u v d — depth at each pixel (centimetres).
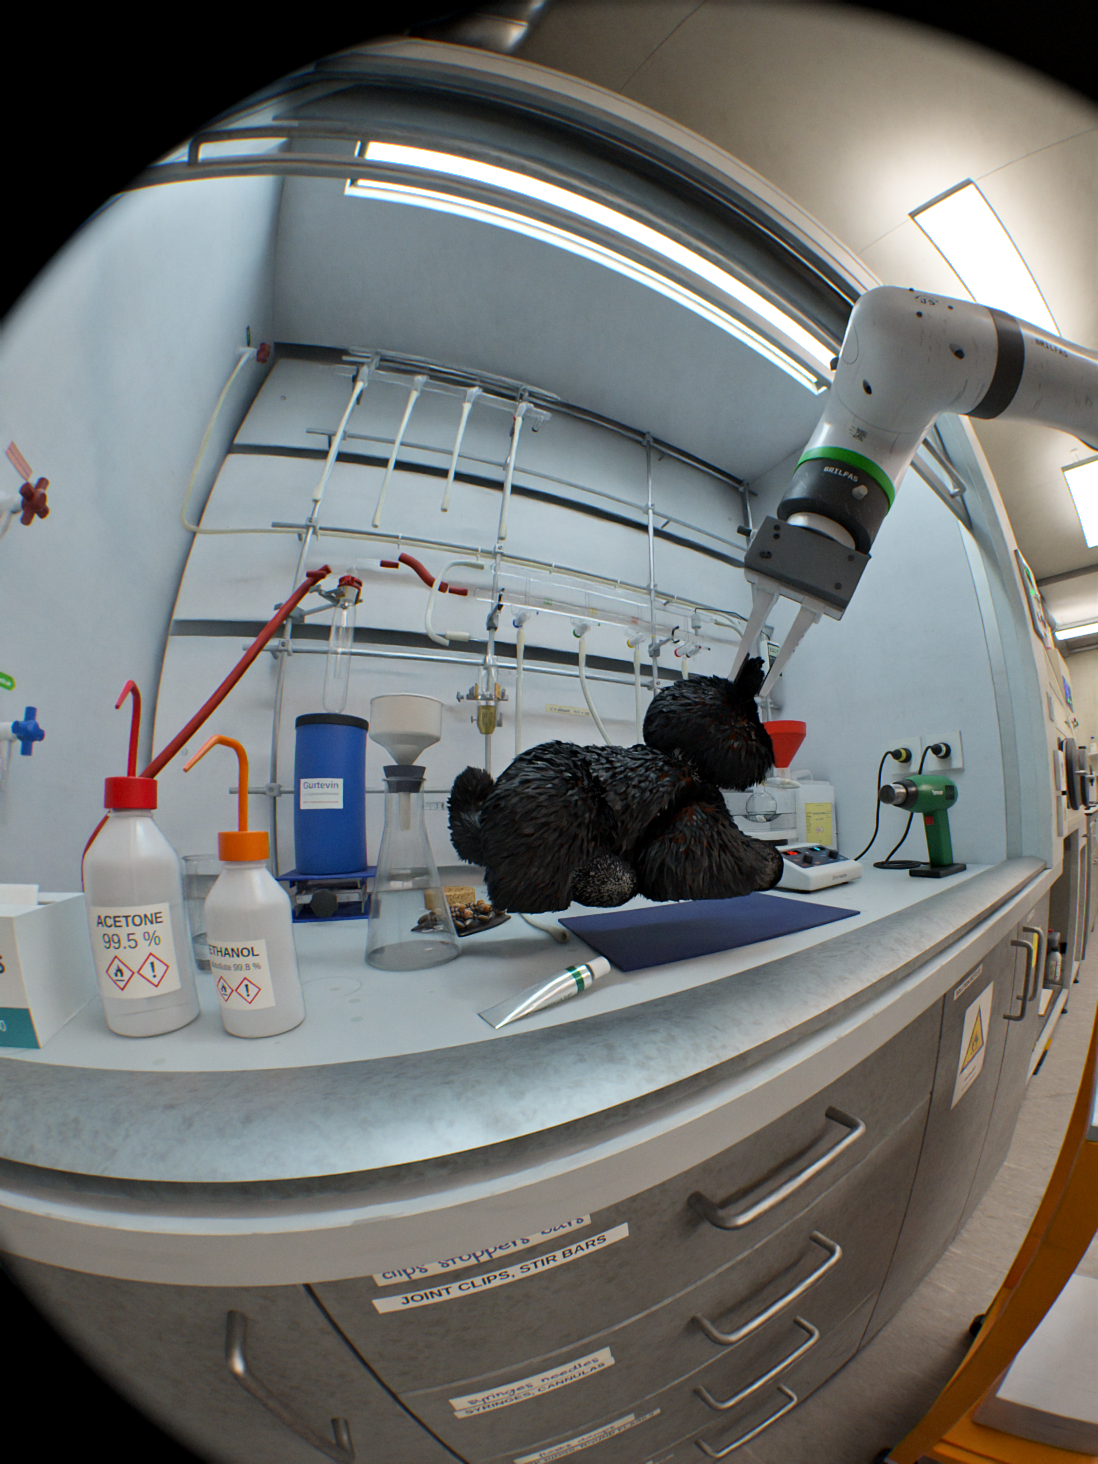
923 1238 43.7
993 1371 13.7
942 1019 39.5
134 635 41.8
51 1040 9.2
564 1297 14.9
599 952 42.7
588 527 104.1
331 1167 9.9
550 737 96.2
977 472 71.8
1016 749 77.4
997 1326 16.1
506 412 90.8
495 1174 12.9
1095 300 70.7
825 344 43.0
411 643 84.2
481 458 82.3
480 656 87.9
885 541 99.4
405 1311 10.5
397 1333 9.8
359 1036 22.5
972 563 81.5
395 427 74.7
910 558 94.2
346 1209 9.4
